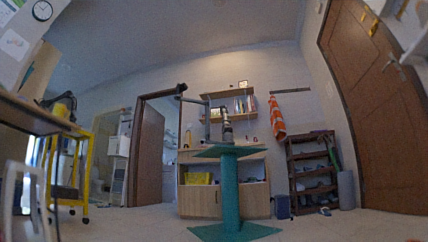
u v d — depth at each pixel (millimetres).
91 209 1662
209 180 1880
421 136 464
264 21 2173
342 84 1418
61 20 1612
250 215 1571
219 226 1400
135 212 1968
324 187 1484
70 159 2554
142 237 1010
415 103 500
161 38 2465
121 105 3027
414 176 501
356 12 841
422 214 358
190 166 2245
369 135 1046
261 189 1637
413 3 276
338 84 1500
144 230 1198
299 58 2399
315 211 1511
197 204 1747
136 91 3043
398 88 636
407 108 578
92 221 1162
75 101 1338
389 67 685
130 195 2375
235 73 2592
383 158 852
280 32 2354
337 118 1639
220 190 1742
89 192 2732
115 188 2365
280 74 2388
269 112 2238
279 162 1986
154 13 1978
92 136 1303
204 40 2581
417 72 438
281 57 2487
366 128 1087
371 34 761
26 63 787
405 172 592
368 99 1014
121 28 2128
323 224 1013
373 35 752
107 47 2450
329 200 1556
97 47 2392
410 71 491
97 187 4088
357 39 968
